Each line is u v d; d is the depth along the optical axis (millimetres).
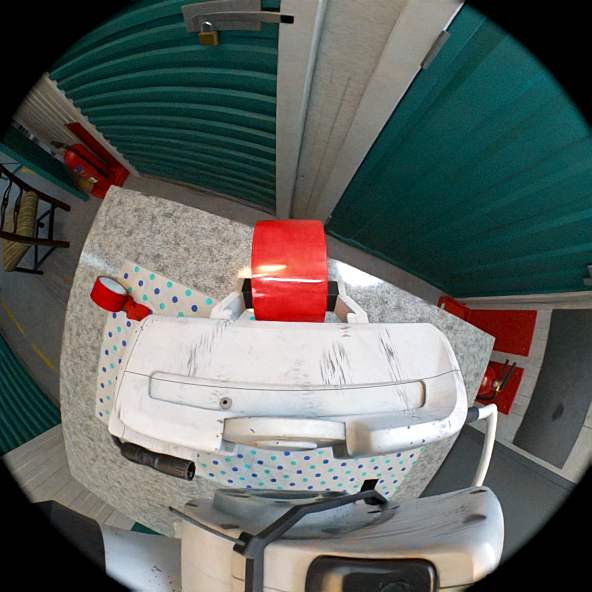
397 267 1268
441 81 216
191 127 584
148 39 188
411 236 867
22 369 859
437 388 94
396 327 123
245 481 441
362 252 1251
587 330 353
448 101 245
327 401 95
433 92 250
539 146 183
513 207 382
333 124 466
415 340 116
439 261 932
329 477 461
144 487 407
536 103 116
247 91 407
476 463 768
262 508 51
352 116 420
